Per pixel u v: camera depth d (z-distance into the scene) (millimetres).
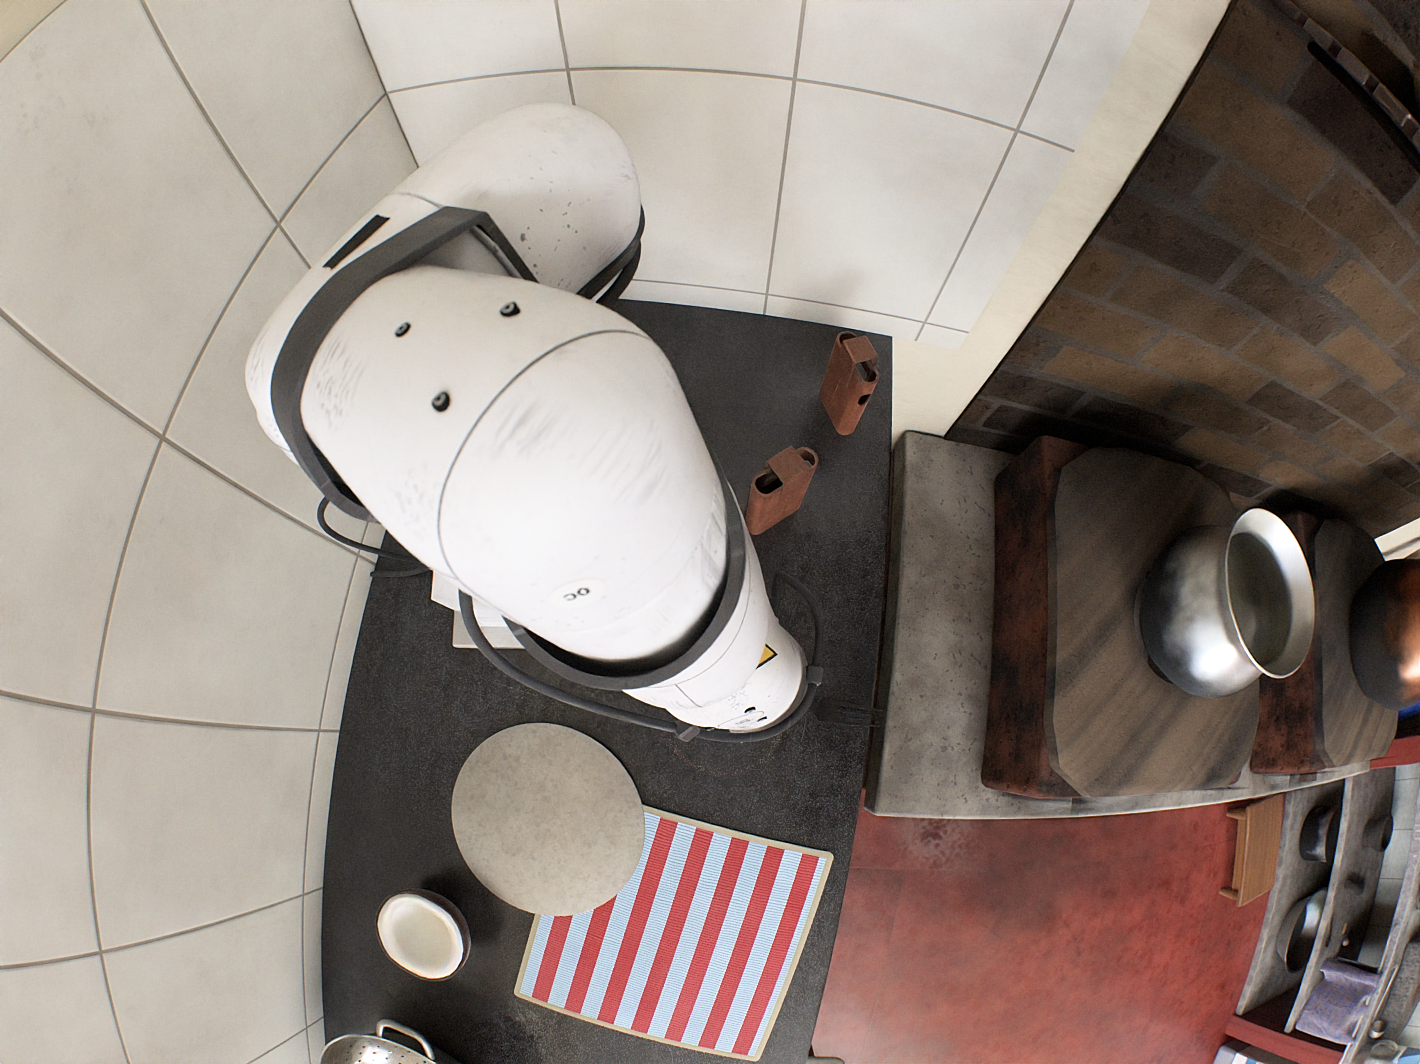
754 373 678
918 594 842
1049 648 637
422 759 533
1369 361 402
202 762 323
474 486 102
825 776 539
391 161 451
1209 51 215
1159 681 597
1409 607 445
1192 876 1183
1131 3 214
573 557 115
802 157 465
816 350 690
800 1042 443
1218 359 549
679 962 472
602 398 107
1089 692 592
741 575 170
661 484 123
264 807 399
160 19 122
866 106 396
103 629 229
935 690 797
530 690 561
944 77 348
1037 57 300
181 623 309
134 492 254
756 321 703
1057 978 1117
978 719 783
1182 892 1169
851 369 551
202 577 332
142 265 215
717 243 597
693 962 472
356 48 325
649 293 697
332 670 524
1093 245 470
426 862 498
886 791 752
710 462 158
